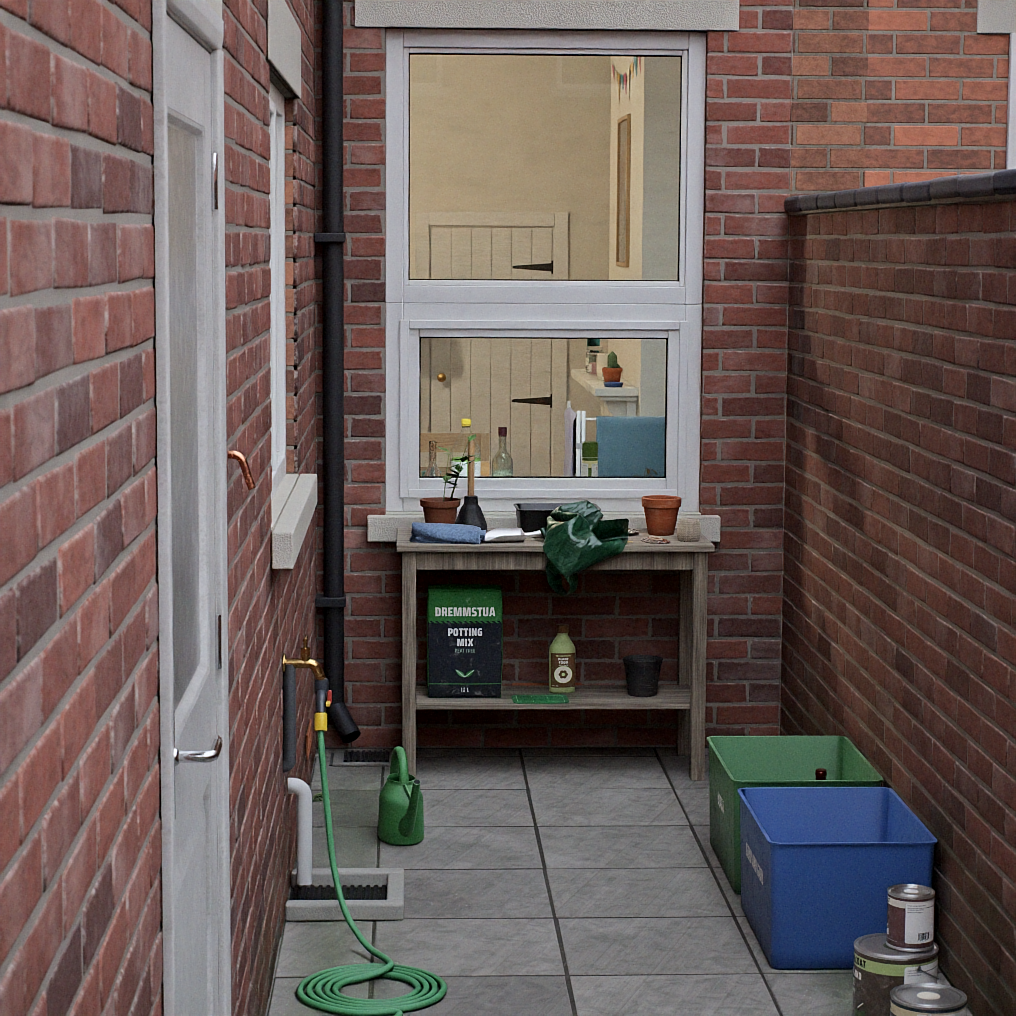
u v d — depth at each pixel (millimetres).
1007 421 4797
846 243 6579
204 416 3574
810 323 7169
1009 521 4790
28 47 1903
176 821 3118
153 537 2842
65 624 2127
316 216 7506
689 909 5869
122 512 2532
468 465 7467
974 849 5074
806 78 7518
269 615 5137
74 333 2173
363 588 7648
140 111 2685
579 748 7731
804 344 7293
